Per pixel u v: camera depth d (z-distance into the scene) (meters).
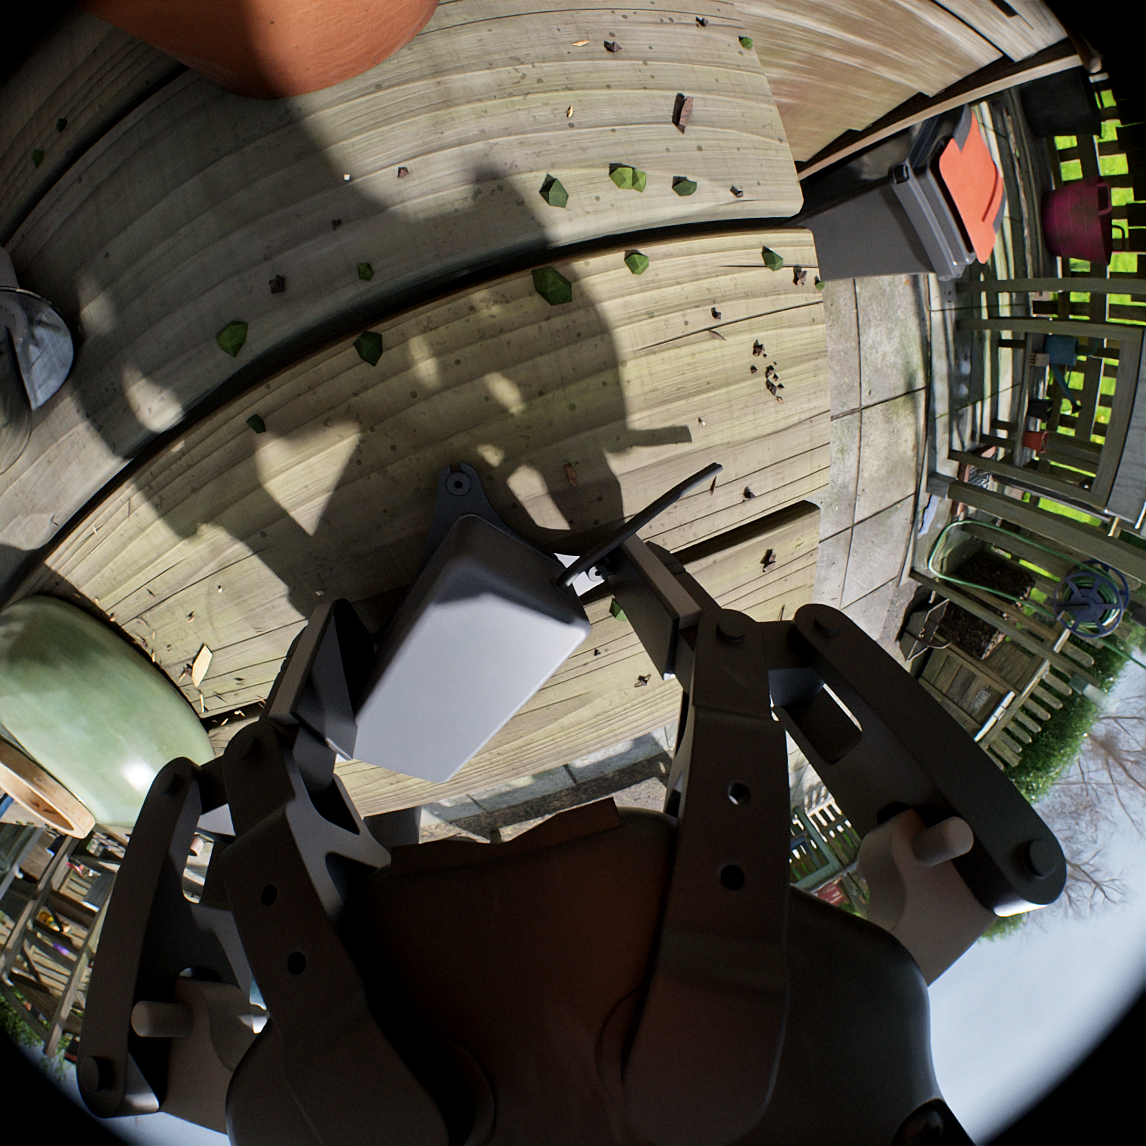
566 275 0.069
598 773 1.559
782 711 0.061
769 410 0.092
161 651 0.087
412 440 0.079
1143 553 0.354
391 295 0.066
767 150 0.058
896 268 0.486
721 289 0.075
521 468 0.087
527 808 1.613
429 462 0.082
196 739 0.095
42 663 0.052
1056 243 0.397
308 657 0.064
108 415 0.056
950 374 0.958
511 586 0.064
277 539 0.082
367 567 0.091
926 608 1.526
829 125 0.242
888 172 0.315
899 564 1.370
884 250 0.471
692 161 0.059
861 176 0.393
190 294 0.052
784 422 0.095
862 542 1.232
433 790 0.142
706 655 0.054
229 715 0.110
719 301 0.077
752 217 0.072
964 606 1.130
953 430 1.085
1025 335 0.947
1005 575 1.348
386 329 0.067
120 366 0.052
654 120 0.054
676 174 0.061
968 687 1.747
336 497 0.081
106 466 0.061
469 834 1.666
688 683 0.065
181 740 0.088
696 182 0.060
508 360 0.075
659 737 1.513
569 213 0.063
